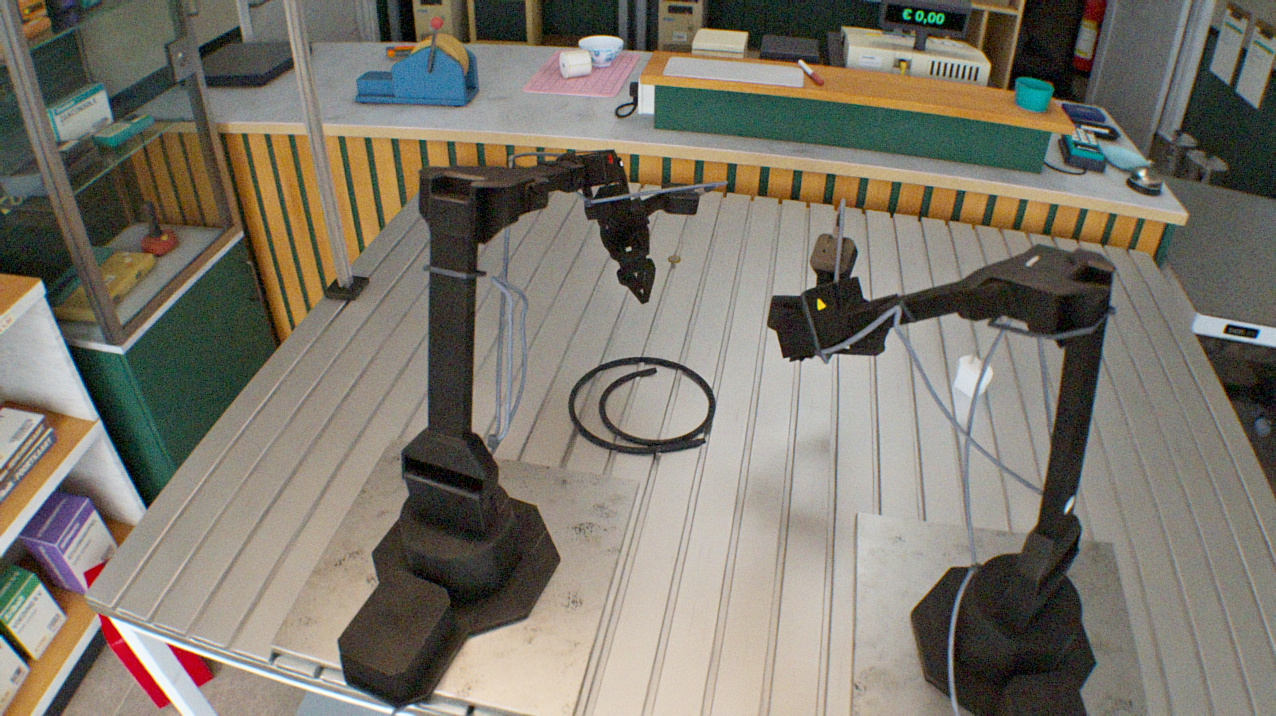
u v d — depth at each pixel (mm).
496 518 864
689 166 1777
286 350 1248
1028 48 5225
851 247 937
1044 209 1668
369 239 2054
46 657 1520
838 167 1681
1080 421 647
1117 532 959
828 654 838
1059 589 782
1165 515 978
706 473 1053
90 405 1598
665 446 1080
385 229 1558
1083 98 4625
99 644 1681
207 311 1901
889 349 1268
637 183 1719
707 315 1335
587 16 3601
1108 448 1085
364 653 755
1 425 1488
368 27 3288
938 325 1343
